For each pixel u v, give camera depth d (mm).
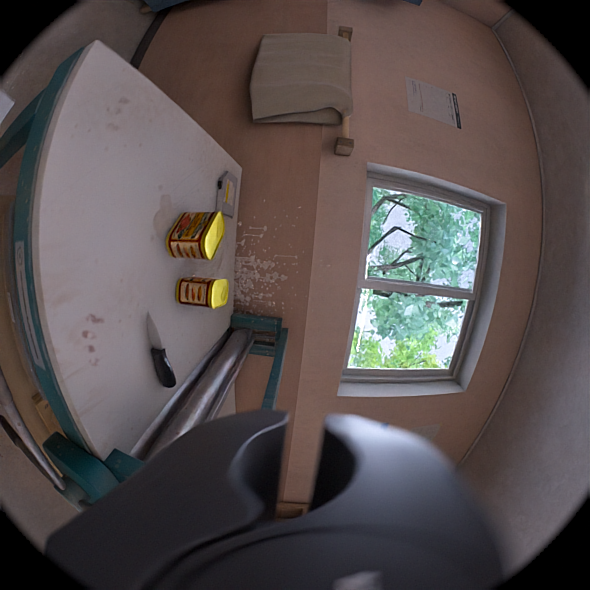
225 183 604
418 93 676
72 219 172
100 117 159
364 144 767
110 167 210
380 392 1037
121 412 265
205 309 614
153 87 224
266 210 853
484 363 937
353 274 886
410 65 636
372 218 961
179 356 472
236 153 806
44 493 316
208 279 468
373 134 753
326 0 533
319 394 1016
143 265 327
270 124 771
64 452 165
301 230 862
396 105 708
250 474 54
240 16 596
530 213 738
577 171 375
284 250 883
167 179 350
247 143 794
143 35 591
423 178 823
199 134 418
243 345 787
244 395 1044
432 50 581
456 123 691
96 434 201
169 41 638
